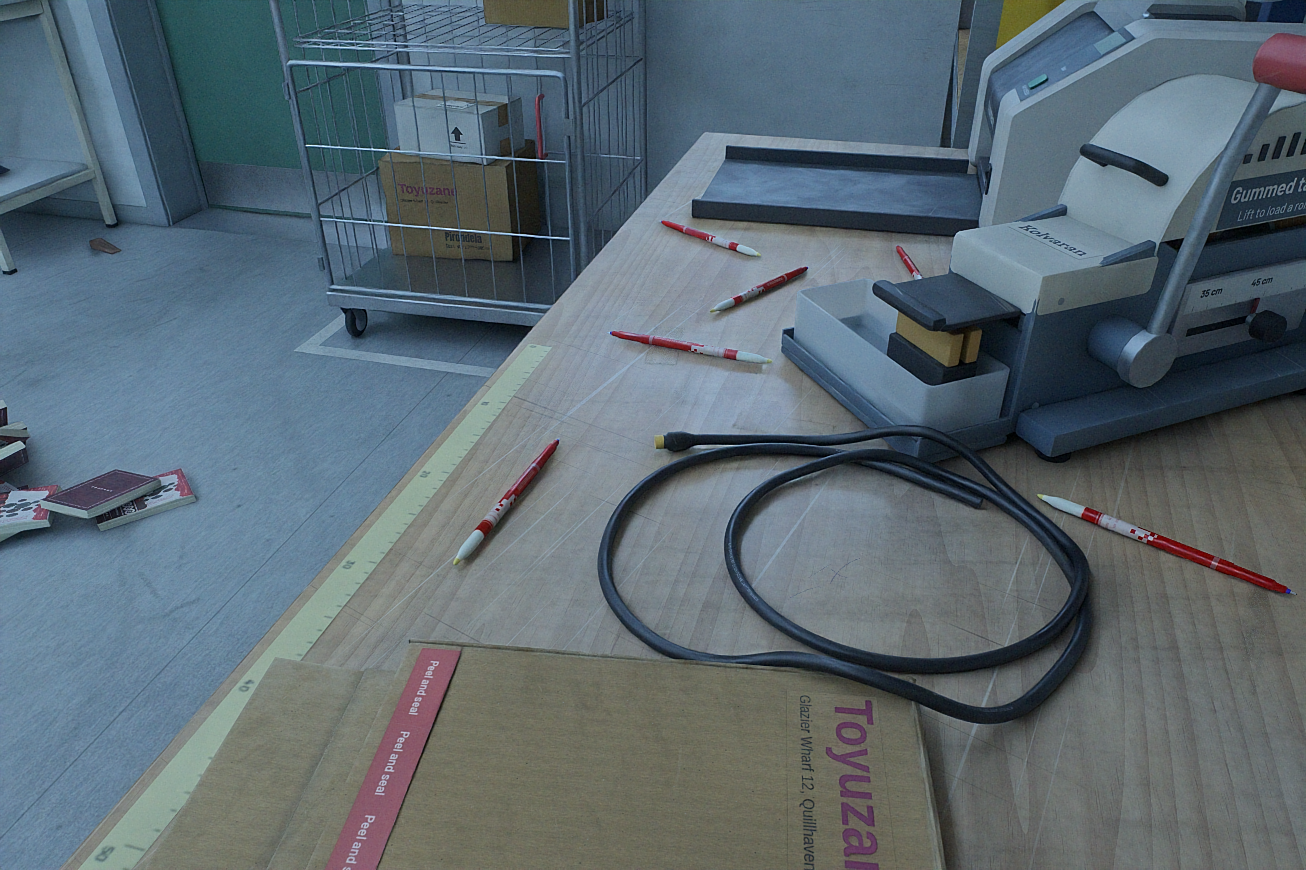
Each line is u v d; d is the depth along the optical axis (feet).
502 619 1.747
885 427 2.139
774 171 4.043
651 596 1.798
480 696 1.479
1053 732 1.519
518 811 1.301
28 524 6.606
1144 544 1.921
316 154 11.904
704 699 1.470
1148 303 2.178
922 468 2.105
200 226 12.166
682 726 1.425
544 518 2.007
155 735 5.242
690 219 3.586
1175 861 1.326
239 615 6.053
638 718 1.439
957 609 1.763
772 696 1.474
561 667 1.529
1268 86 1.772
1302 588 1.806
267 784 1.425
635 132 9.976
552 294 8.965
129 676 5.615
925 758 1.370
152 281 10.686
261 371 8.849
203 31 11.452
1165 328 2.023
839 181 3.920
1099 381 2.248
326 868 1.228
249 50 11.418
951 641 1.693
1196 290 2.194
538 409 2.393
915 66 8.930
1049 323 2.084
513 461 2.193
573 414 2.371
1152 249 2.094
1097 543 1.925
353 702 1.569
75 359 9.078
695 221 3.567
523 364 2.596
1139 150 2.161
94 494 6.799
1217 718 1.541
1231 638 1.695
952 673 1.628
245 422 8.071
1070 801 1.410
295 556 6.550
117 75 11.246
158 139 11.804
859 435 2.167
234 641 5.856
